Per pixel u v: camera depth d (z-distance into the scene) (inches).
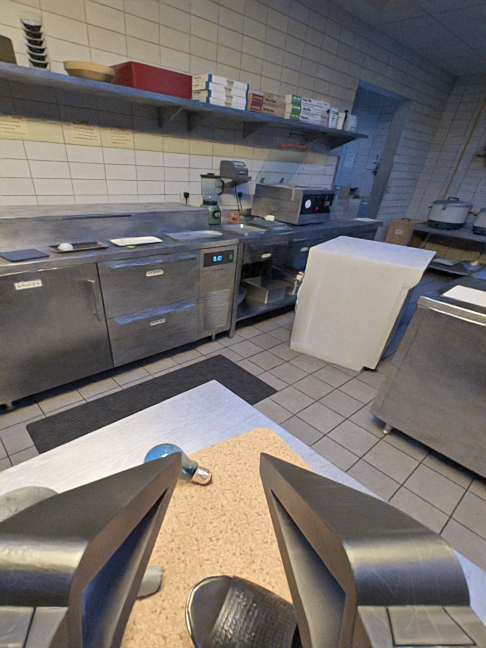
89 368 70.88
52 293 58.14
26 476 19.17
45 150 69.74
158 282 71.67
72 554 2.22
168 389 76.70
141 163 83.77
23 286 54.46
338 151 130.09
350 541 2.41
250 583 12.84
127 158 81.04
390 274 73.78
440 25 105.92
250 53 88.20
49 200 74.64
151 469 4.09
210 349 94.29
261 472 5.07
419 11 97.83
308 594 3.25
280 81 98.19
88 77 61.17
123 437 22.31
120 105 74.63
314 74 104.87
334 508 2.99
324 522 2.71
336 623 3.03
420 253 84.39
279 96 100.48
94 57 67.54
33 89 63.91
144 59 73.33
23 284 54.31
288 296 116.66
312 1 92.42
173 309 76.90
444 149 171.91
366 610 2.16
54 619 2.03
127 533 3.05
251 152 103.79
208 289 82.81
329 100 106.02
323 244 85.67
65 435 62.30
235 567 15.56
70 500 2.99
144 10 69.11
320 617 3.07
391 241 185.45
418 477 59.81
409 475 60.06
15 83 61.89
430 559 2.31
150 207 80.24
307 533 3.08
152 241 71.03
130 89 64.17
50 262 55.44
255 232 85.15
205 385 28.04
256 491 19.22
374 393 81.34
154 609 13.89
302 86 104.14
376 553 2.32
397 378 60.30
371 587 2.20
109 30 67.01
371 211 174.07
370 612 2.15
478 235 157.59
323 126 102.12
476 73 151.78
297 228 99.27
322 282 83.12
